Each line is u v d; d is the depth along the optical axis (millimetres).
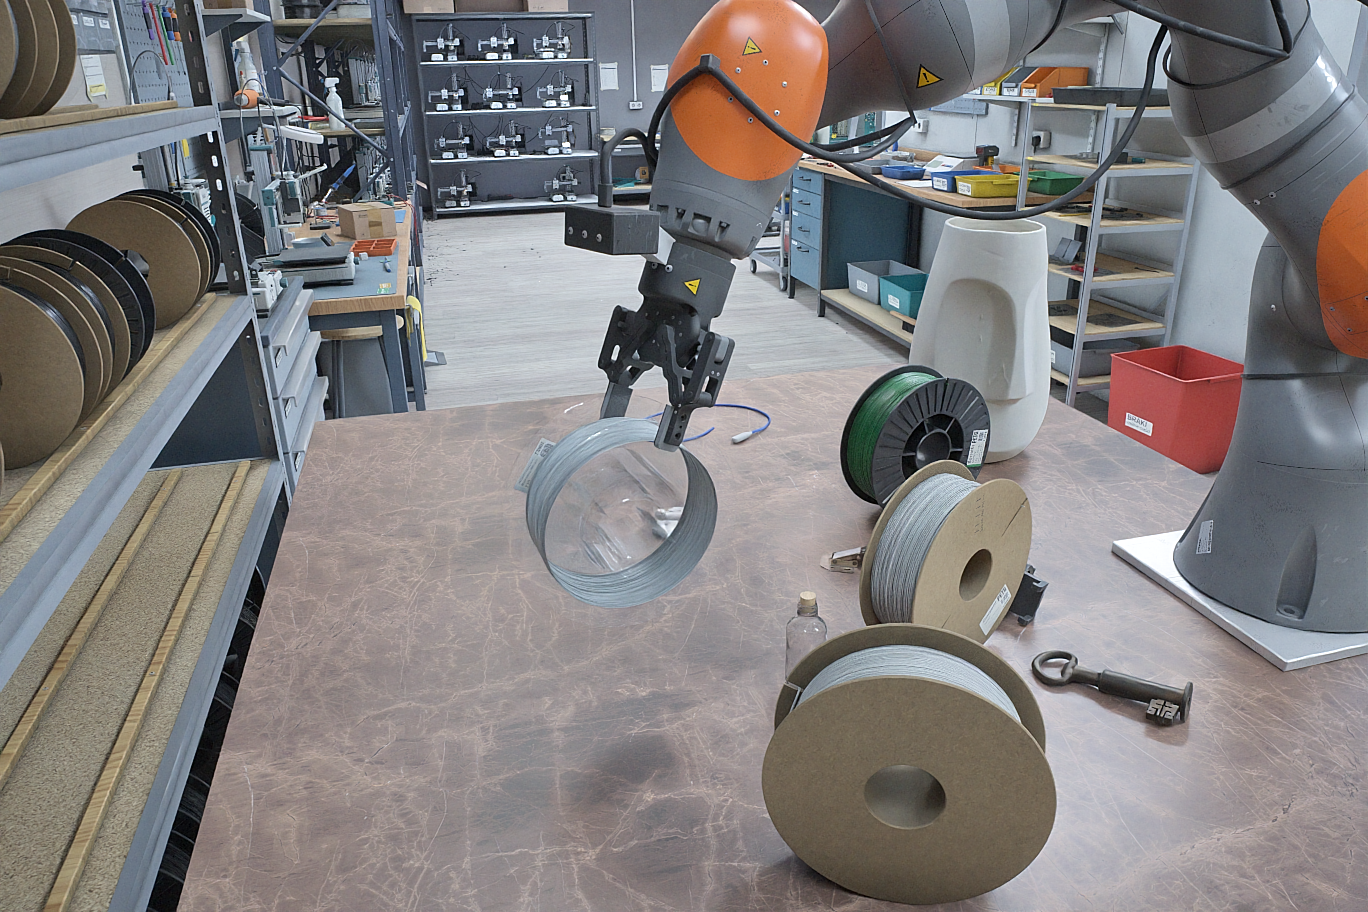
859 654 675
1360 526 950
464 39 9870
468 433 1589
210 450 1852
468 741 860
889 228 5706
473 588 1114
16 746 1008
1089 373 3834
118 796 953
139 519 1558
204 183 1978
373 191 5736
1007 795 627
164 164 1935
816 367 4814
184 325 1425
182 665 1168
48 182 1934
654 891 699
